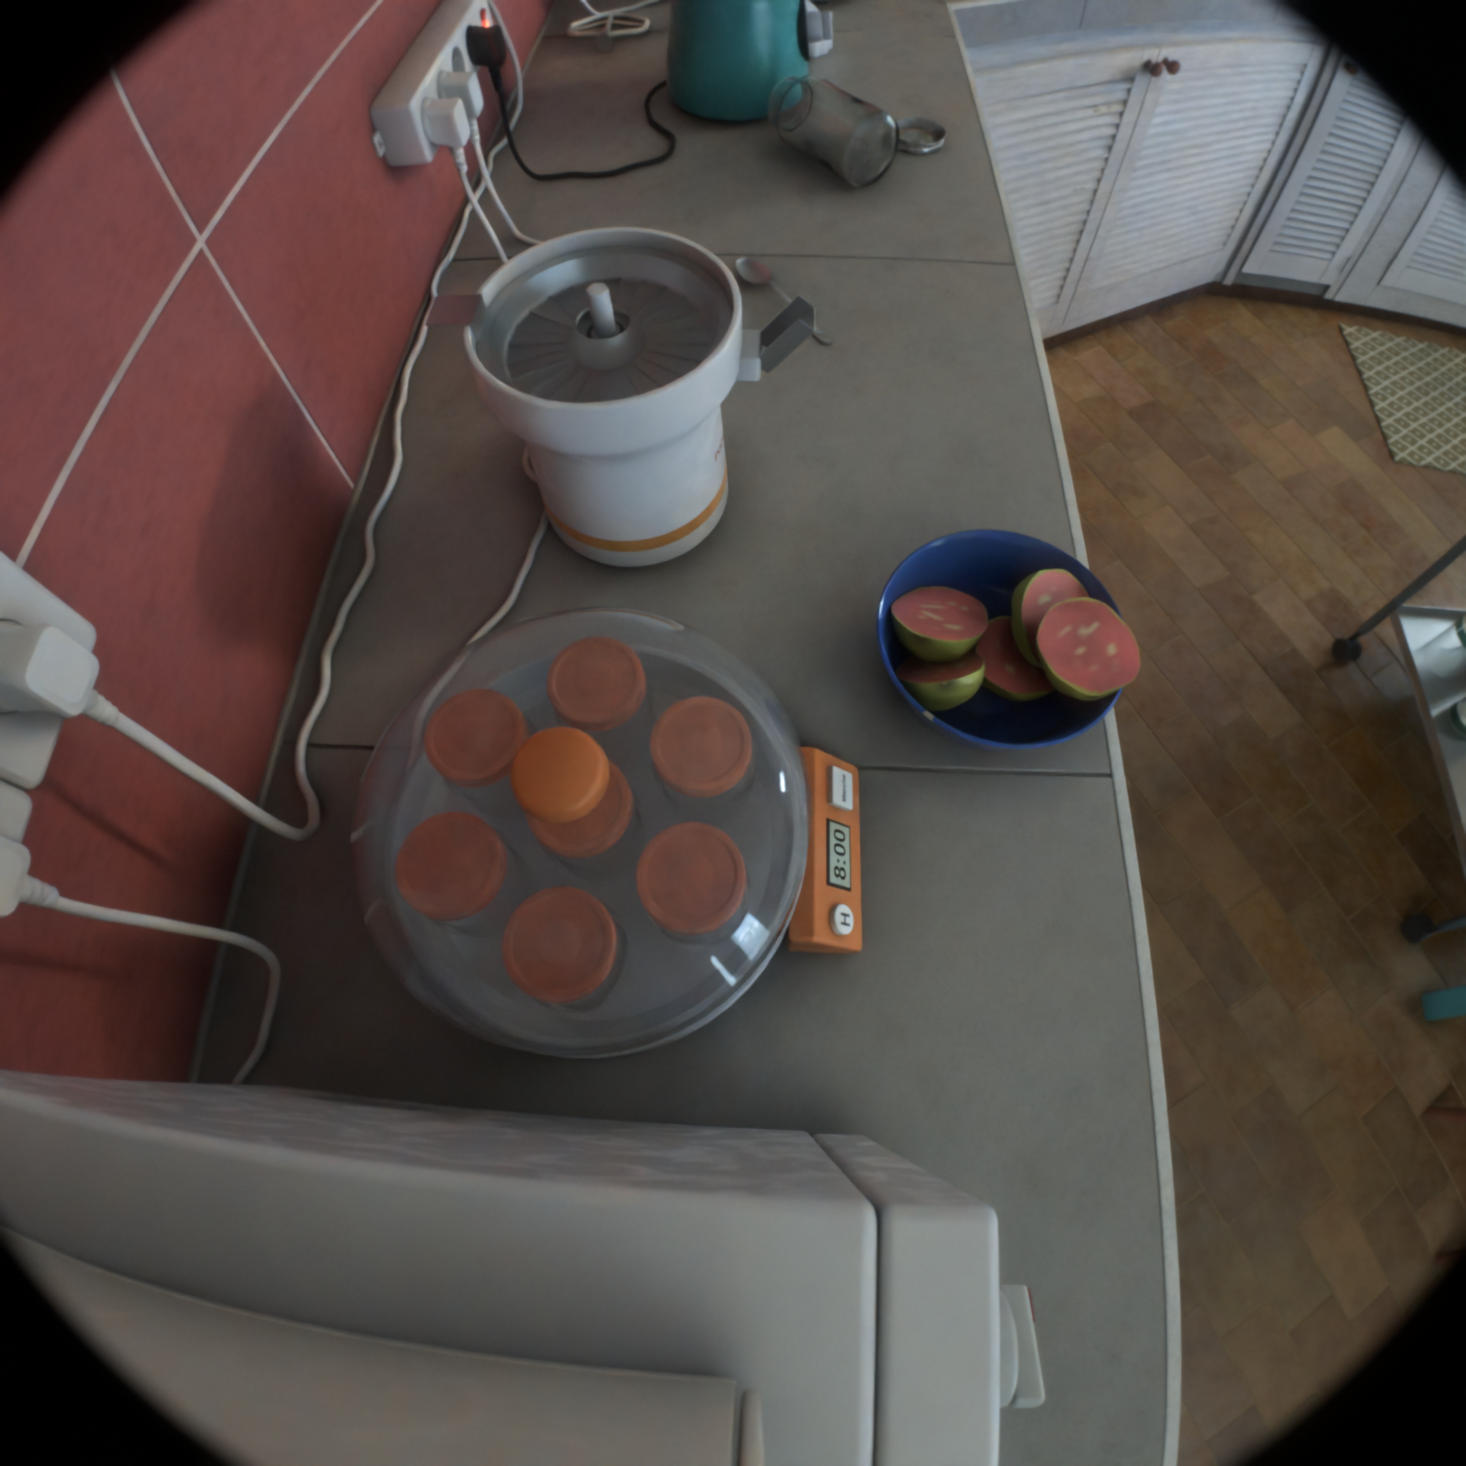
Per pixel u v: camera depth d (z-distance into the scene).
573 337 0.468
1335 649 1.592
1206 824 1.456
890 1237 0.183
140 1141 0.191
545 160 0.834
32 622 0.292
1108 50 1.258
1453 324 2.035
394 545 0.607
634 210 0.784
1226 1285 1.127
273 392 0.509
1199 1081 1.265
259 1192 0.186
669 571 0.590
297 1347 0.153
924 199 0.785
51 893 0.284
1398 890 1.386
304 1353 0.150
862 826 0.504
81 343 0.342
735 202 0.786
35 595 0.293
